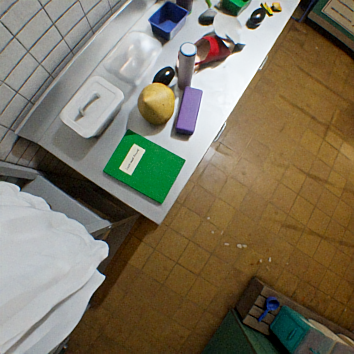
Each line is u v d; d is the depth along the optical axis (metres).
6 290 0.119
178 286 1.348
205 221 1.414
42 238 0.220
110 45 0.594
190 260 1.375
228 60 0.631
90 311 1.287
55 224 0.271
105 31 0.536
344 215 1.488
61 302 0.180
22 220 0.200
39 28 0.383
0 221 0.171
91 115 0.507
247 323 1.135
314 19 1.583
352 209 1.500
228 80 0.621
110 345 1.264
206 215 1.420
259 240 1.421
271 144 1.517
